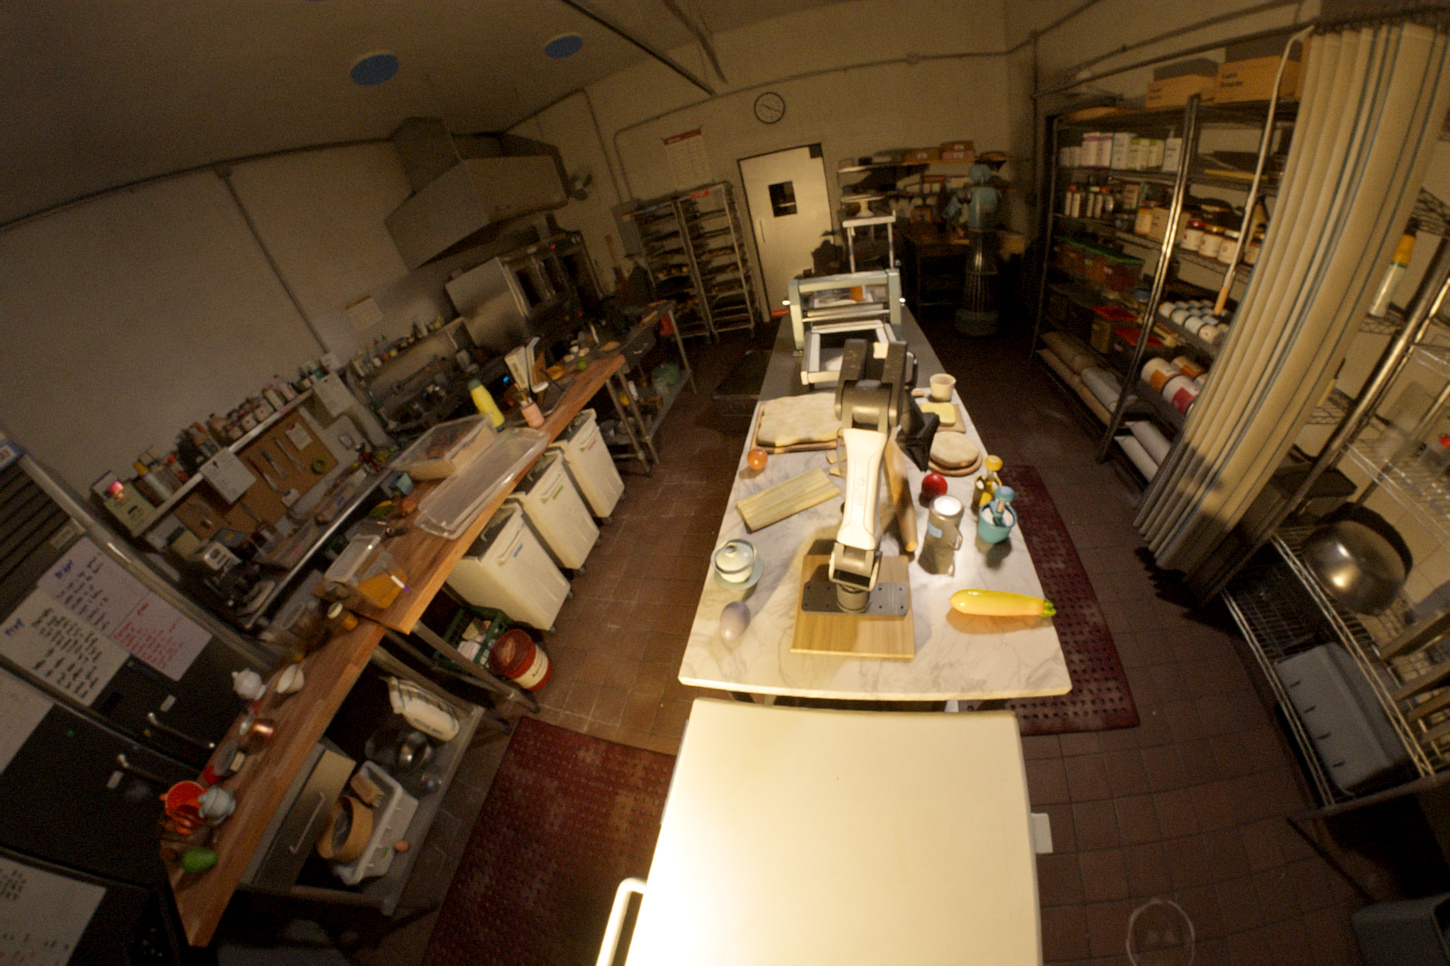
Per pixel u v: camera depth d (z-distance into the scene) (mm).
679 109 3258
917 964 309
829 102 3019
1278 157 483
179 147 829
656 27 2315
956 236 3168
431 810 1046
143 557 955
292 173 1671
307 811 633
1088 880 694
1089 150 1389
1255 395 691
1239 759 705
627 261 4630
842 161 3262
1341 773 402
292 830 577
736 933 385
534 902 974
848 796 502
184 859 343
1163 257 1116
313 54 976
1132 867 663
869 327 1503
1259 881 444
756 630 728
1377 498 529
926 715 563
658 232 4152
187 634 946
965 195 2647
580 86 3108
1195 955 412
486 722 1401
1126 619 1234
